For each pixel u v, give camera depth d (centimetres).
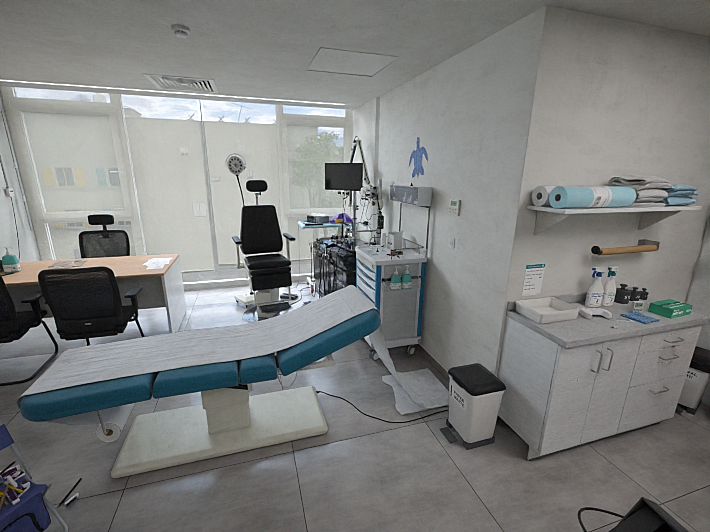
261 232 407.6
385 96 374.6
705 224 257.4
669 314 210.9
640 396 217.5
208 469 202.6
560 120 195.1
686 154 232.1
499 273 221.6
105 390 175.5
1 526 143.1
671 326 203.4
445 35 214.6
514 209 205.2
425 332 324.5
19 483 156.5
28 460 207.3
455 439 222.9
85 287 269.3
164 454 203.9
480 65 224.9
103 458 209.4
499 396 213.0
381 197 384.2
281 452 215.5
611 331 192.5
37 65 287.5
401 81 324.2
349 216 546.7
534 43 183.1
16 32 218.0
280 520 173.5
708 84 221.3
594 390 201.7
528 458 211.7
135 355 206.3
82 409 171.1
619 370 203.8
